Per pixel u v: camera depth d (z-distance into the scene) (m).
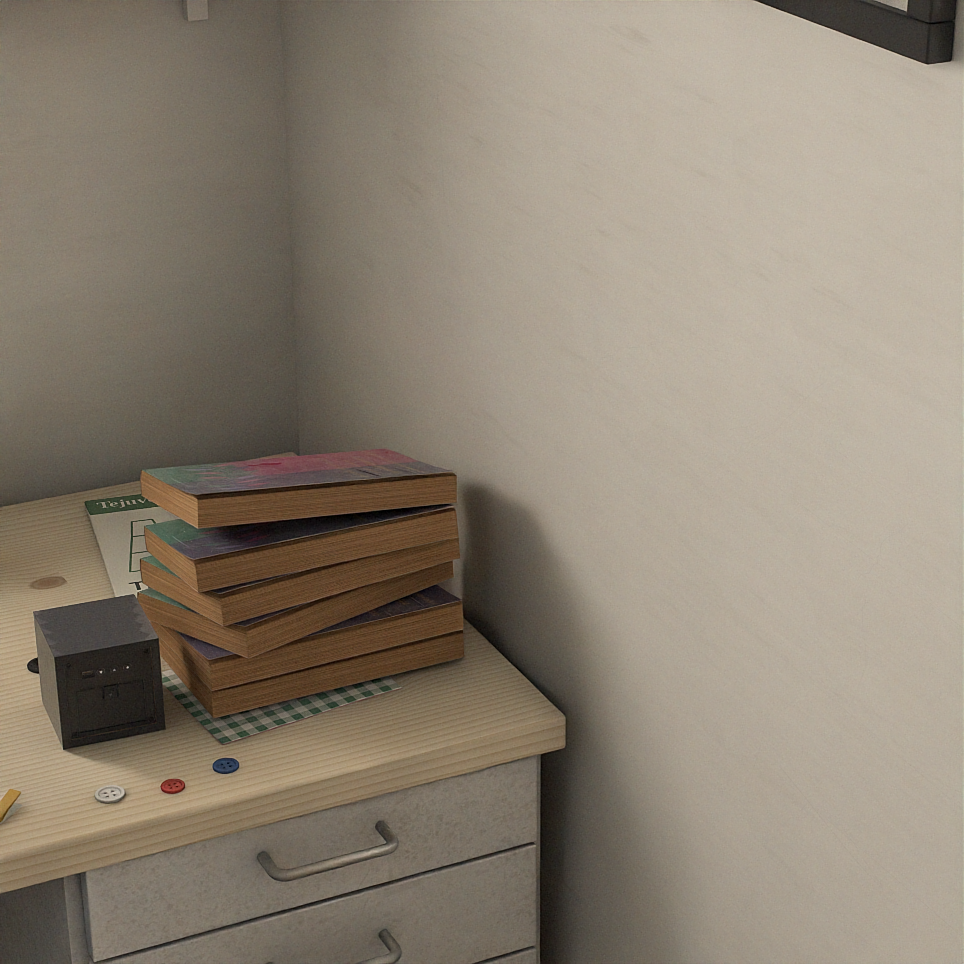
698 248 1.492
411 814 1.749
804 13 1.296
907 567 1.338
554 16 1.617
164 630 1.827
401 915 1.782
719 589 1.551
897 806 1.396
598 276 1.629
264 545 1.743
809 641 1.455
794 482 1.436
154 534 1.810
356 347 2.099
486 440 1.866
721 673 1.571
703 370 1.516
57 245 2.106
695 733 1.623
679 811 1.669
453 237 1.850
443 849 1.776
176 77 2.097
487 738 1.746
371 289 2.037
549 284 1.704
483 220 1.791
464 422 1.900
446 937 1.810
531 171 1.697
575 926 1.884
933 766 1.352
